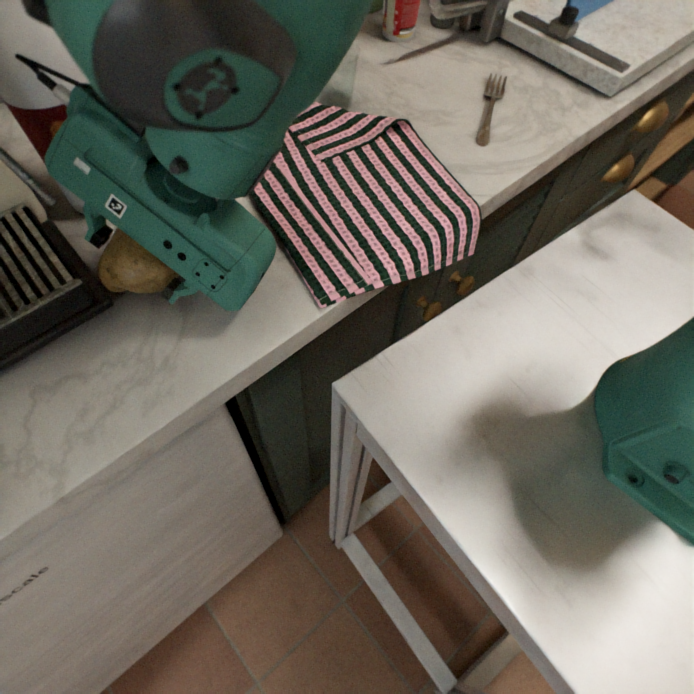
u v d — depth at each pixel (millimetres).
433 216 550
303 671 1077
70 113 376
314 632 1116
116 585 644
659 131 1014
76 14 212
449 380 466
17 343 423
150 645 1024
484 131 629
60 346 458
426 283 684
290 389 612
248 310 483
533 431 441
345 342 651
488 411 451
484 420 446
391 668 1084
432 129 636
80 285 429
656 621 366
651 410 382
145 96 232
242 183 361
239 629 1116
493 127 642
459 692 926
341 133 620
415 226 542
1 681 600
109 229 450
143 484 499
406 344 485
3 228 456
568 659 352
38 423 418
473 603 1153
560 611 368
